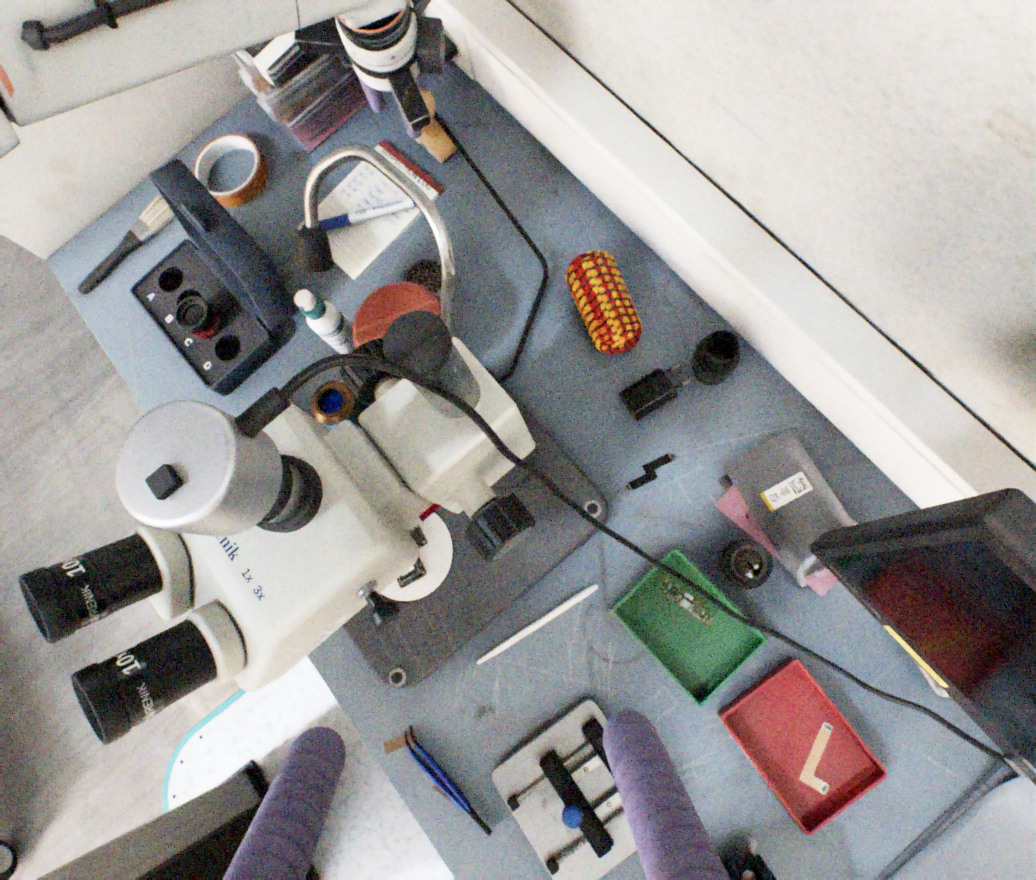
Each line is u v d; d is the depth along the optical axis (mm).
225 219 613
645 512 609
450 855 567
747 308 577
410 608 597
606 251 674
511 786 562
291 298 716
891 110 379
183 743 1126
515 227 696
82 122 691
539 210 696
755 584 526
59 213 748
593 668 585
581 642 591
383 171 450
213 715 1129
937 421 504
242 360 673
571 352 655
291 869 135
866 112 394
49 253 777
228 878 129
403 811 1049
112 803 1380
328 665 620
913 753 534
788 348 565
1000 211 366
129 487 250
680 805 146
